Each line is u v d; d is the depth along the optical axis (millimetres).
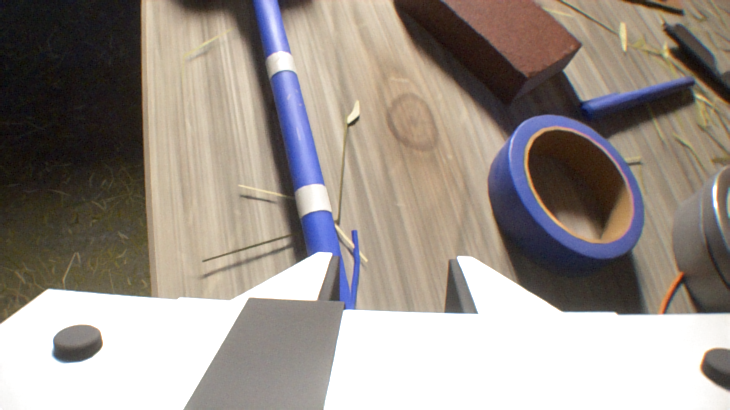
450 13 281
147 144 243
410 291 223
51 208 1151
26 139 1226
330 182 244
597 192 260
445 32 292
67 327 61
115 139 1255
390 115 267
